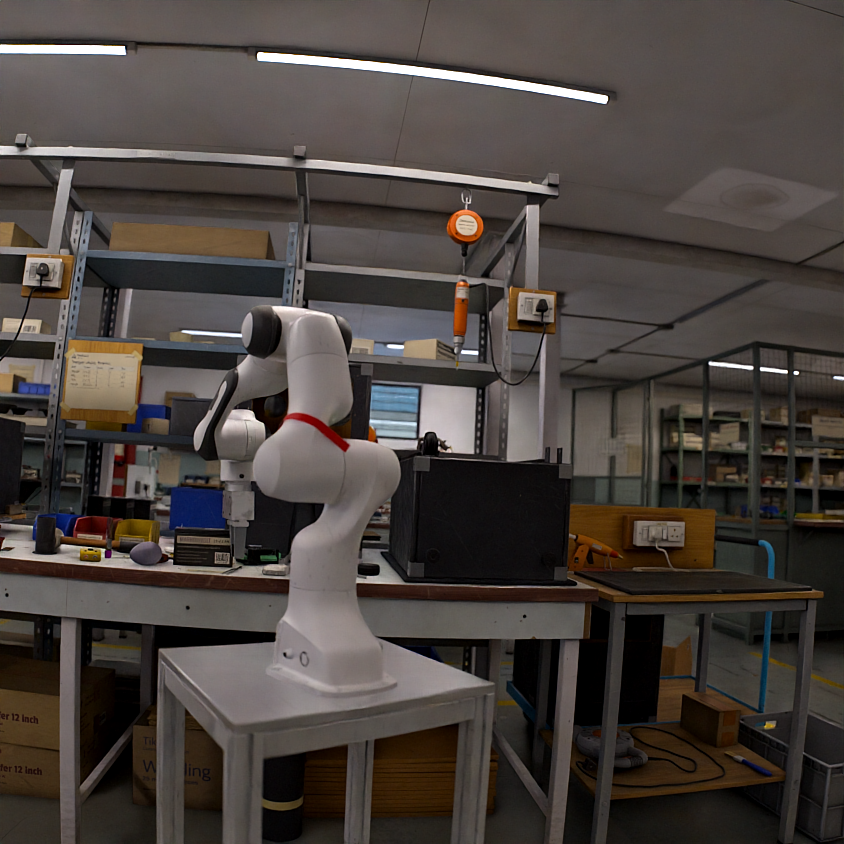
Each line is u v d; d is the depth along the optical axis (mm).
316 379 1106
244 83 2022
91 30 1718
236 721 794
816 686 3280
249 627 1516
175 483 6451
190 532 1633
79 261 2369
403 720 931
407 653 1206
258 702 874
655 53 1738
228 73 1964
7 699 1765
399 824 1847
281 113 2210
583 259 3523
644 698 2333
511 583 1633
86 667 2091
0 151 1844
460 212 2006
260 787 796
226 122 2273
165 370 6535
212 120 2258
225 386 1421
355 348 2676
